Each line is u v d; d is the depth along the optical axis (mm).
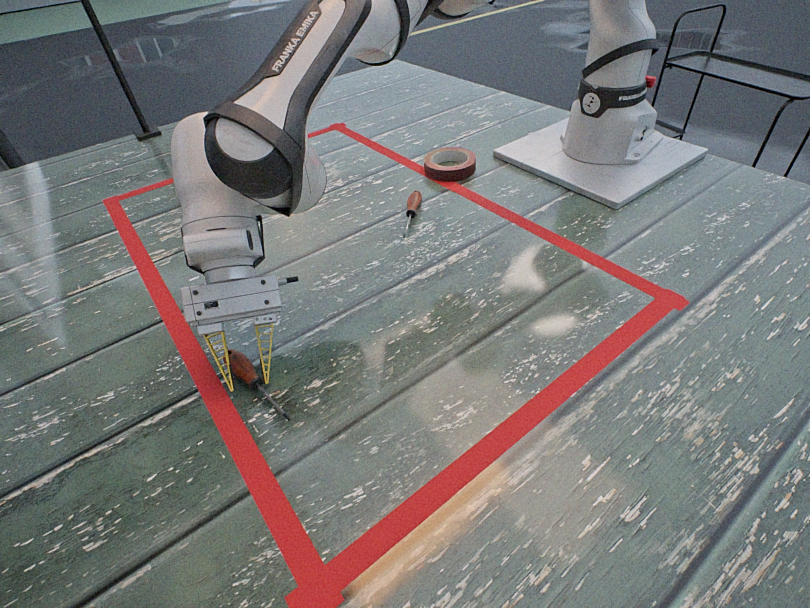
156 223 865
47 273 765
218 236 463
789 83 1465
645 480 436
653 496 425
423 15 599
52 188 1012
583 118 869
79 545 427
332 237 787
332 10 456
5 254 819
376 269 711
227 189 517
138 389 563
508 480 446
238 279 529
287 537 419
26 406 555
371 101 1295
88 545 426
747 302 603
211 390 554
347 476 460
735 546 389
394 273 701
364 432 497
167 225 856
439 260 718
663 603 362
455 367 555
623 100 813
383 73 1490
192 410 534
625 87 804
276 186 446
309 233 802
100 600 391
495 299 641
